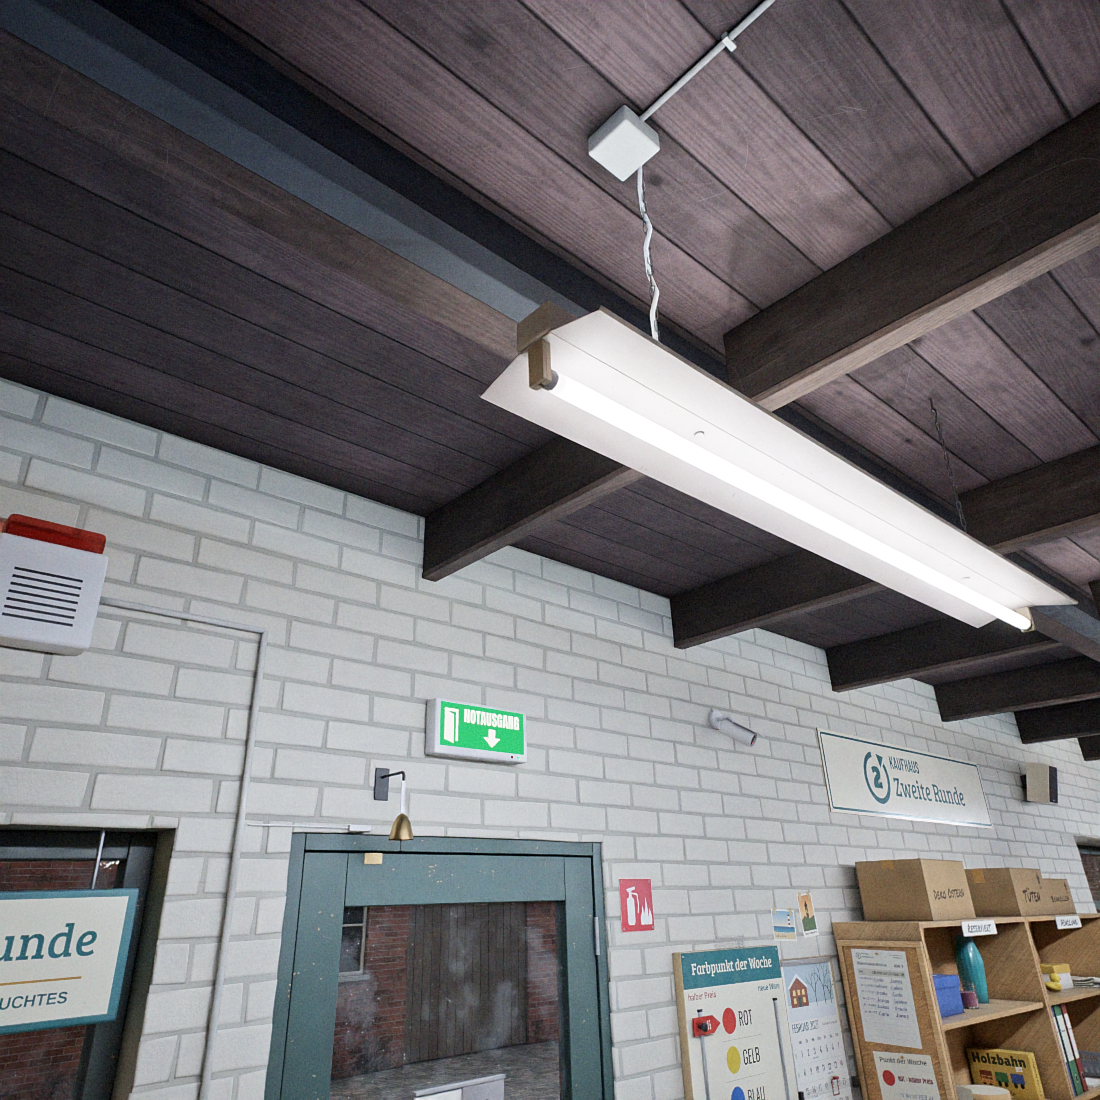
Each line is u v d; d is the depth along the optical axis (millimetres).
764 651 3535
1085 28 1146
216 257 1476
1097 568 3023
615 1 1084
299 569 2120
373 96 1197
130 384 1817
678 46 1142
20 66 930
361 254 1196
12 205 1364
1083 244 1234
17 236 1425
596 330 925
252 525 2071
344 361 1760
